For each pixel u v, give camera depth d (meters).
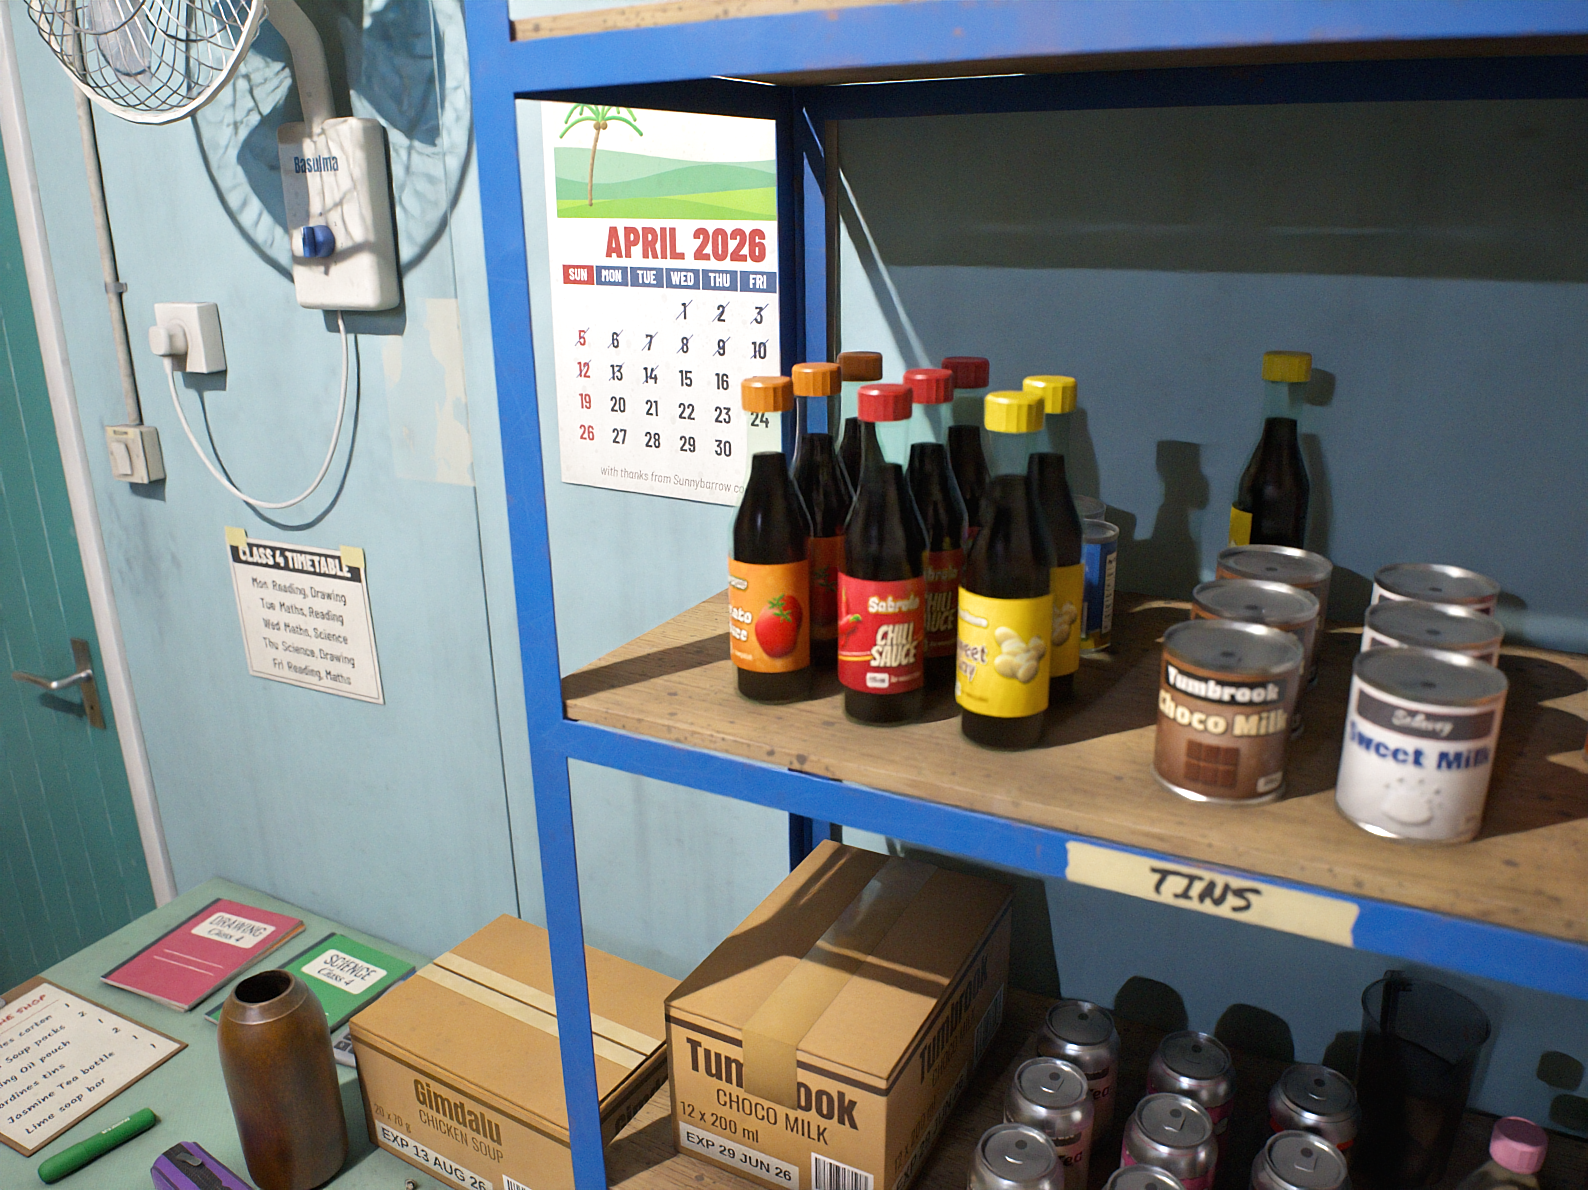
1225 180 0.897
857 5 0.579
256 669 1.640
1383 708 0.601
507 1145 1.152
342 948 1.618
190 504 1.612
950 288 1.024
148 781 1.855
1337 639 0.890
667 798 1.348
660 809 1.358
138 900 2.001
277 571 1.557
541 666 0.803
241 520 1.568
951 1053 0.979
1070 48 0.535
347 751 1.601
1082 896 1.133
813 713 0.782
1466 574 0.774
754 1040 0.894
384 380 1.371
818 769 0.724
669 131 1.101
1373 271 0.867
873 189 1.030
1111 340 0.972
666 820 1.358
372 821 1.620
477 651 1.425
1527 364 0.836
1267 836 0.621
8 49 1.513
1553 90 0.767
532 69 0.673
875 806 0.707
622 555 1.277
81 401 1.667
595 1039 1.210
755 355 1.127
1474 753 0.590
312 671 1.581
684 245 1.129
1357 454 0.908
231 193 1.404
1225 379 0.939
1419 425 0.882
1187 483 0.976
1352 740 0.626
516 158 0.695
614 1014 1.248
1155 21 0.515
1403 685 0.607
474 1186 1.207
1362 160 0.849
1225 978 1.087
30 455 1.772
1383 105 0.832
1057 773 0.695
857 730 0.756
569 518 1.297
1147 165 0.920
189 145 1.415
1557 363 0.827
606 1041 1.207
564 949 0.876
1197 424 0.959
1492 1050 0.987
